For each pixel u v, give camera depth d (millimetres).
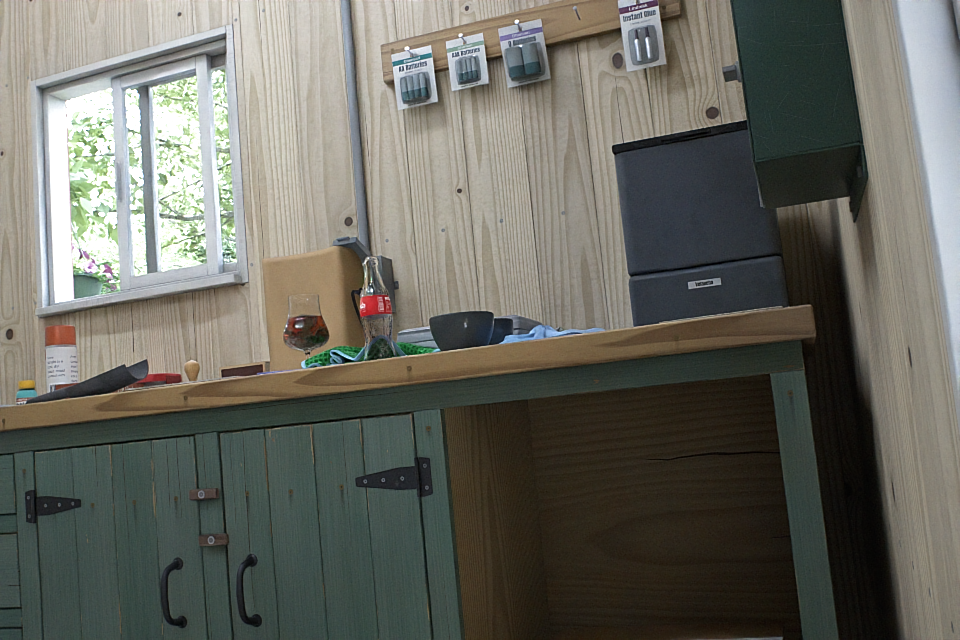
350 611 1429
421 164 2037
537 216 1939
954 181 519
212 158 2264
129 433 1592
